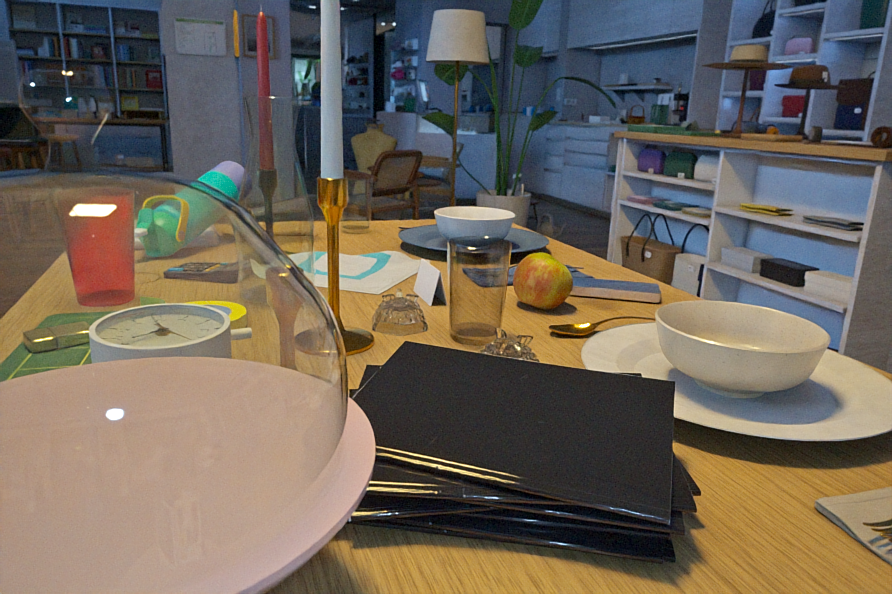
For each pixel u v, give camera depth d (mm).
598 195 6680
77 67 8993
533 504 371
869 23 4240
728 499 428
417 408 440
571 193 7181
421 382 473
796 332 607
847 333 2364
